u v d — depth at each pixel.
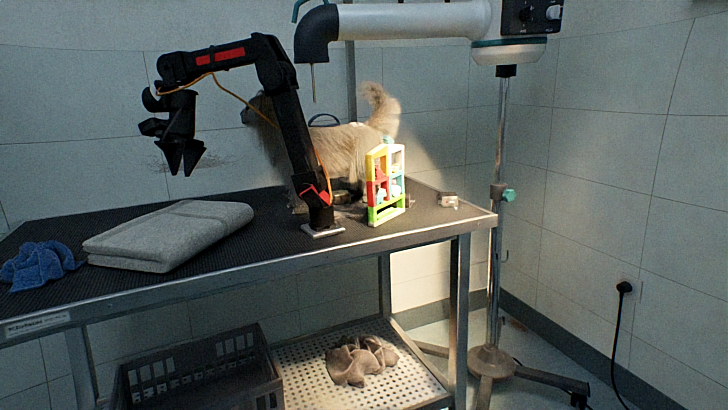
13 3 1.150
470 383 1.611
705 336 1.299
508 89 1.288
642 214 1.376
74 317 0.748
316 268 0.966
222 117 1.396
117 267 0.859
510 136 1.858
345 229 1.021
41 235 1.077
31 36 1.171
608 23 1.393
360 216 1.107
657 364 1.429
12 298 0.786
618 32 1.368
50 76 1.201
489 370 1.513
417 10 1.135
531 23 1.129
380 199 1.030
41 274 0.816
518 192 1.862
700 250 1.259
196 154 1.026
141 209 1.245
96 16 1.207
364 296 1.799
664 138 1.288
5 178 1.223
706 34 1.188
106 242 0.862
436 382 1.333
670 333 1.373
